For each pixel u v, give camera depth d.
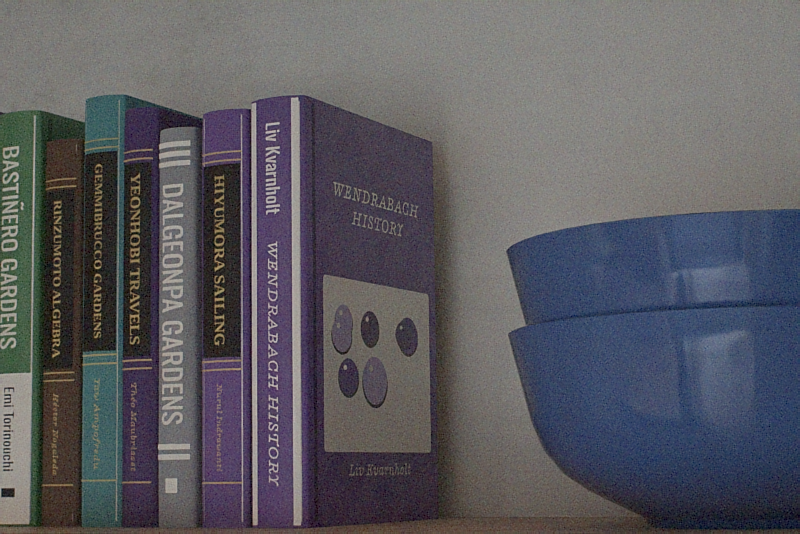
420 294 0.937
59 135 0.934
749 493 0.691
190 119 0.907
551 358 0.720
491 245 0.979
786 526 0.714
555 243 0.718
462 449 0.974
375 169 0.900
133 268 0.872
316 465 0.823
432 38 1.012
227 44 1.083
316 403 0.827
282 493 0.816
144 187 0.875
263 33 1.071
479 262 0.981
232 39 1.082
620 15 0.955
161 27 1.110
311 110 0.843
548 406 0.732
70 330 0.894
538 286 0.737
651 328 0.678
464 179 0.992
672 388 0.677
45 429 0.896
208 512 0.837
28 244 0.912
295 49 1.058
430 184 0.958
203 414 0.847
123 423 0.869
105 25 1.133
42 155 0.920
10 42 1.172
